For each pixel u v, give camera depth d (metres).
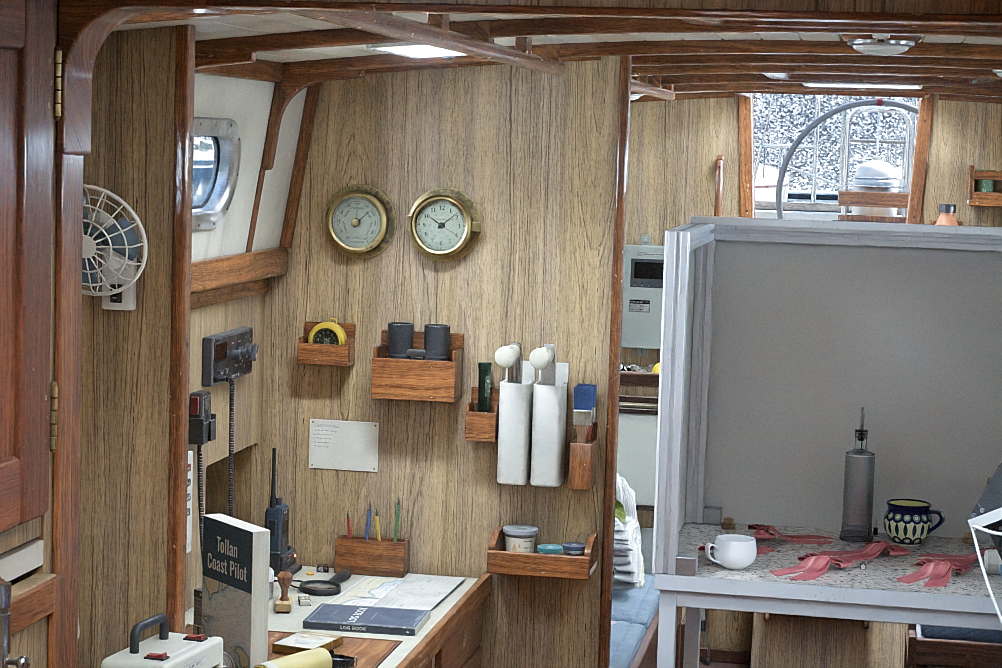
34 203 1.503
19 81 1.479
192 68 3.018
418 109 4.233
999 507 3.074
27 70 1.480
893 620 3.941
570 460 4.154
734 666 6.862
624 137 4.153
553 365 4.150
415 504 4.306
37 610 1.531
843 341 4.499
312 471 4.341
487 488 4.275
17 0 1.457
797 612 3.975
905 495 4.501
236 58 3.309
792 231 4.461
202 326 3.931
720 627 6.906
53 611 1.565
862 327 4.488
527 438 4.182
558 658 4.279
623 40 3.869
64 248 1.585
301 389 4.330
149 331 3.052
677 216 7.175
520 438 4.176
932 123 6.991
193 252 3.760
